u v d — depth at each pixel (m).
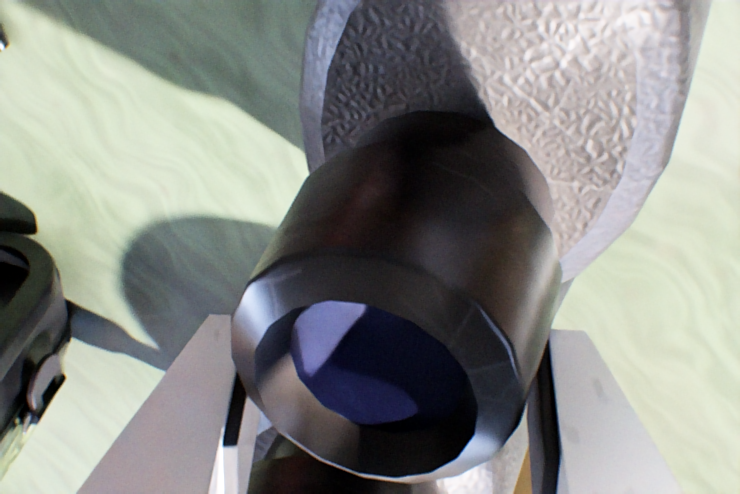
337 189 0.212
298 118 0.415
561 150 0.228
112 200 0.451
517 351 0.203
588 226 0.234
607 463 0.206
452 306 0.198
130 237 0.457
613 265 0.414
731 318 0.413
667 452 0.448
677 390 0.433
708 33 0.366
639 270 0.412
